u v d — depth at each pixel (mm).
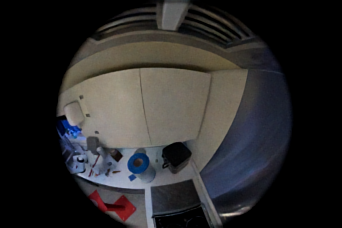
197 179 684
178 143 877
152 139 614
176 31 92
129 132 524
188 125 625
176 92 457
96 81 280
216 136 467
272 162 97
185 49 178
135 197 836
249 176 181
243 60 143
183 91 464
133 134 542
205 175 570
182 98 487
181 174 752
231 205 192
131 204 674
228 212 174
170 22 61
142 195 911
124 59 217
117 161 776
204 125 617
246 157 229
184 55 230
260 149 167
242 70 222
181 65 389
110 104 382
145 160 570
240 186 207
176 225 220
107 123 436
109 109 394
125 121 470
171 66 425
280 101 89
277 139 100
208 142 563
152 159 927
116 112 420
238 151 281
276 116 110
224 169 358
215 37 99
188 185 619
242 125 269
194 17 53
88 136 751
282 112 85
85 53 62
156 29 83
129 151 994
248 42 58
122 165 756
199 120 627
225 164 358
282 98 78
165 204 424
